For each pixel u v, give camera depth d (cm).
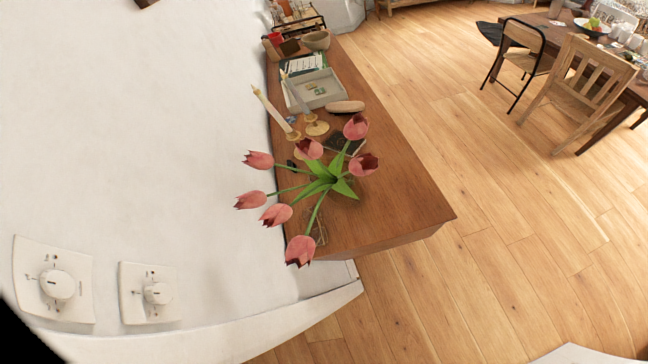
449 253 114.7
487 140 161.5
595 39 117.9
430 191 64.2
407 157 73.2
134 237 21.3
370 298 104.0
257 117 84.9
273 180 74.0
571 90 112.6
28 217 10.1
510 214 123.4
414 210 61.1
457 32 279.6
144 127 30.8
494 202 130.2
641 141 135.6
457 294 99.0
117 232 19.4
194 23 58.6
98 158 21.1
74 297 9.6
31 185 11.8
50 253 10.2
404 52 259.5
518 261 104.6
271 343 28.4
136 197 24.6
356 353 83.4
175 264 24.7
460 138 166.3
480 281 101.5
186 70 48.3
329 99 93.9
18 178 10.5
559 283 91.0
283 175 75.1
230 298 29.9
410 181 67.3
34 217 10.8
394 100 204.6
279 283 45.9
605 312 71.0
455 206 132.7
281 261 52.6
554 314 80.0
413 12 345.3
